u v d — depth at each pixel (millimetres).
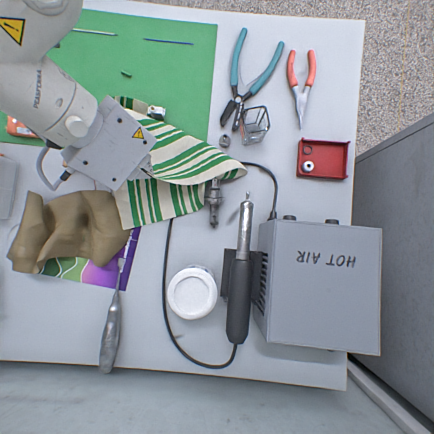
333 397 476
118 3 525
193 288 393
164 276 473
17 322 472
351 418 426
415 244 464
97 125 319
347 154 485
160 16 523
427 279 435
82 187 493
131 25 519
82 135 291
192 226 487
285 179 495
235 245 484
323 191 493
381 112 1287
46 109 271
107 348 439
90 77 510
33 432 342
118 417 374
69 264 480
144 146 383
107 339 441
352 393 498
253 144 501
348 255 358
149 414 384
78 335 470
